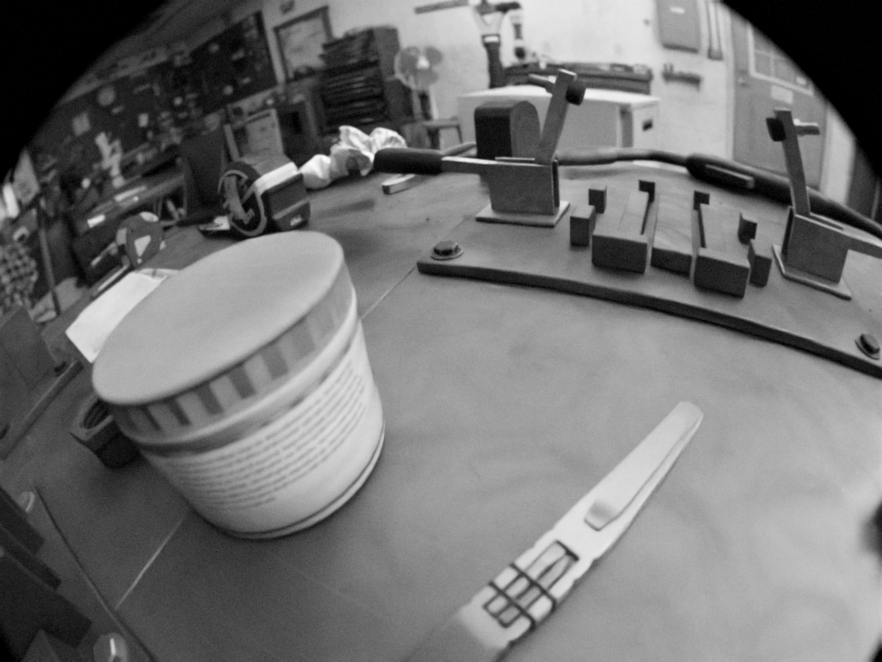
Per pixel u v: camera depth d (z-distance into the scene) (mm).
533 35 2769
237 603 126
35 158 2700
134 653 106
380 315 233
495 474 151
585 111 1176
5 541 100
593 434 156
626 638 103
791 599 95
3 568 78
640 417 158
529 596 110
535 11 2566
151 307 130
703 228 226
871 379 147
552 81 209
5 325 212
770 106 2176
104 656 99
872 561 91
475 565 128
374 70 3196
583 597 115
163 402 94
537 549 120
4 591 77
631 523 128
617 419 159
